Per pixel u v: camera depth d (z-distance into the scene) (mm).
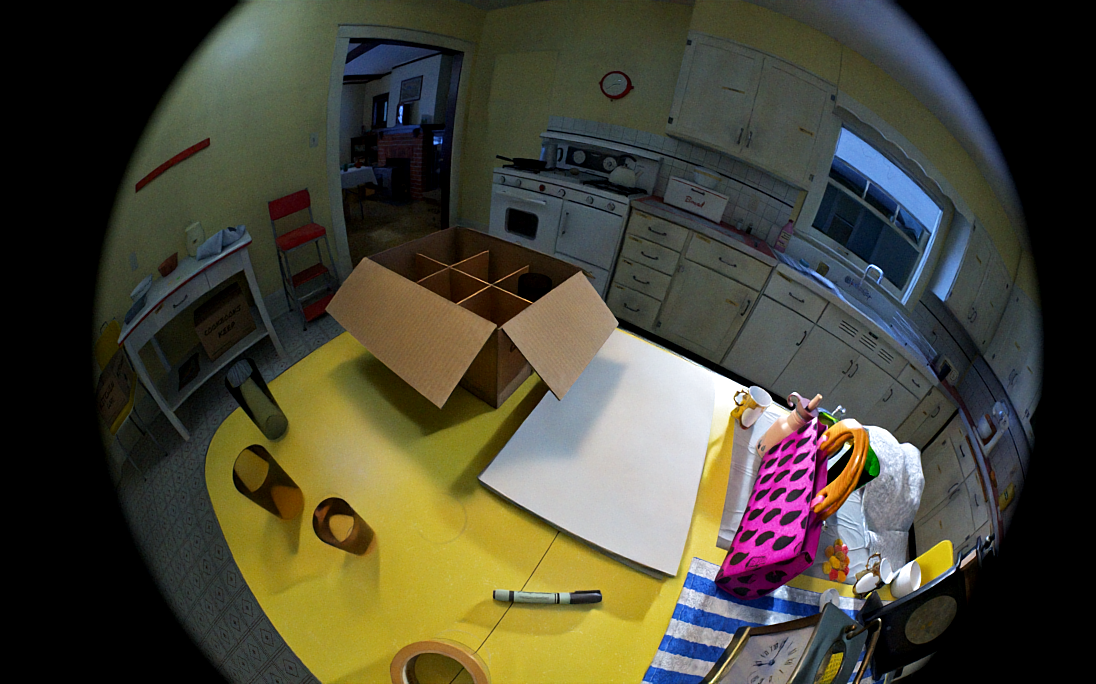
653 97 1585
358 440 377
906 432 1151
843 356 1312
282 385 398
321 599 181
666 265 1671
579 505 361
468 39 1622
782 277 1343
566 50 1584
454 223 2931
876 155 930
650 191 1928
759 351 1624
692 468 431
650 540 332
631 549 320
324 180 1443
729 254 1447
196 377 706
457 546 303
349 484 320
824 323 1312
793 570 206
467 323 380
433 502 341
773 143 1188
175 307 454
